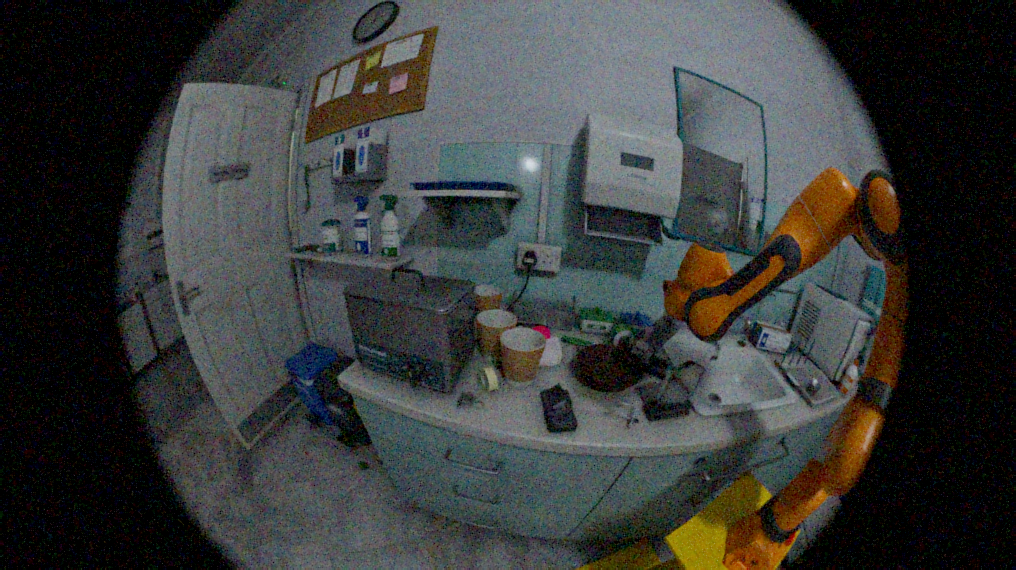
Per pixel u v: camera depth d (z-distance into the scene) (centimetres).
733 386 66.7
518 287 97.2
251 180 77.8
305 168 97.4
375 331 50.0
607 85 67.4
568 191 82.7
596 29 58.5
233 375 73.1
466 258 97.8
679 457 41.1
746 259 73.2
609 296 91.1
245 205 78.2
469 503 63.5
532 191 85.2
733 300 29.7
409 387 52.7
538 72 70.6
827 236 14.4
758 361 61.0
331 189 102.1
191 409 56.5
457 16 64.5
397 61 74.8
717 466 40.5
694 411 45.5
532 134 79.5
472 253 96.7
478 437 45.4
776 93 41.9
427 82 77.6
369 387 50.1
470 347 60.2
